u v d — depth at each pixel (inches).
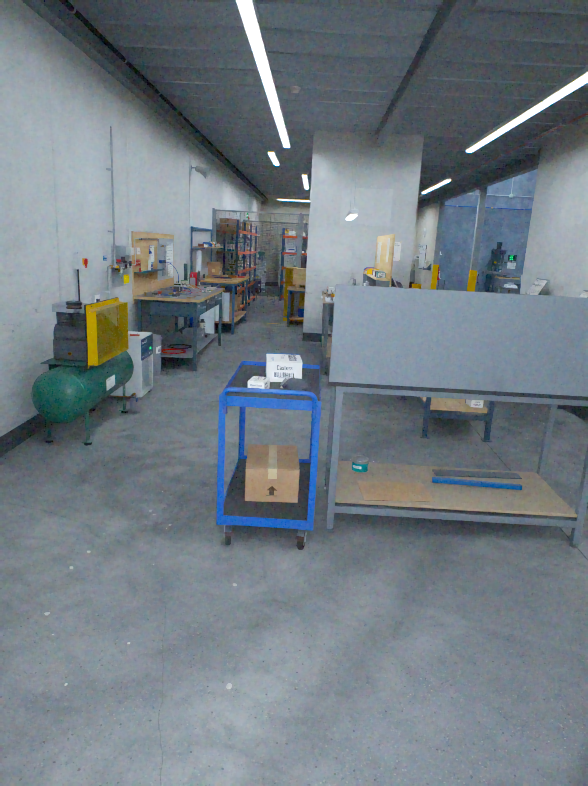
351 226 365.50
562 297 112.89
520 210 834.12
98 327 167.49
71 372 166.09
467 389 118.14
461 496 132.10
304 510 124.91
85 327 166.33
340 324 115.76
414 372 117.65
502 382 117.51
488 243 847.07
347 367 117.89
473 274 542.88
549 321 114.13
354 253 369.55
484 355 116.27
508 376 117.16
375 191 359.77
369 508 127.21
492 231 842.70
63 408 163.85
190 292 304.07
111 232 233.52
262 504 126.73
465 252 851.40
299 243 464.46
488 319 114.46
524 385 117.50
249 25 157.41
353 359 117.44
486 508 126.52
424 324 115.16
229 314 412.79
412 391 120.26
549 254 328.09
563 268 308.53
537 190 351.79
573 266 296.73
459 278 860.98
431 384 118.14
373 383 118.53
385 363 117.40
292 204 843.41
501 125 269.88
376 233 366.00
